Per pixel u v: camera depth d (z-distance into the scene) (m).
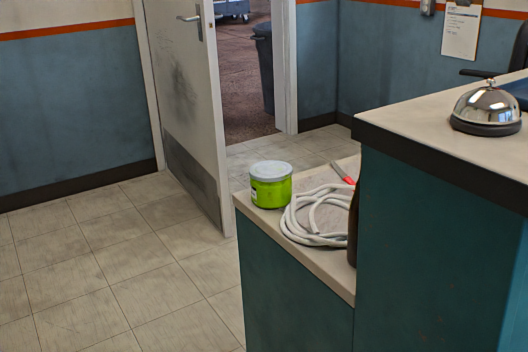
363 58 3.296
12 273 2.182
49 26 2.487
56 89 2.609
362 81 3.364
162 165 3.080
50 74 2.568
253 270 1.160
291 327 1.059
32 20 2.439
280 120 3.612
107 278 2.120
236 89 4.699
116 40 2.682
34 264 2.237
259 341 1.247
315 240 0.935
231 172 3.030
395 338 0.745
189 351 1.722
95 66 2.672
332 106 3.659
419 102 0.729
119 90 2.786
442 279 0.626
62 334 1.825
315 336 0.972
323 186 1.124
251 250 1.139
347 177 1.171
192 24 2.057
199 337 1.780
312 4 3.259
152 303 1.960
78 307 1.957
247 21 8.383
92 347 1.759
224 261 2.194
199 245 2.318
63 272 2.173
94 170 2.871
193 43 2.102
